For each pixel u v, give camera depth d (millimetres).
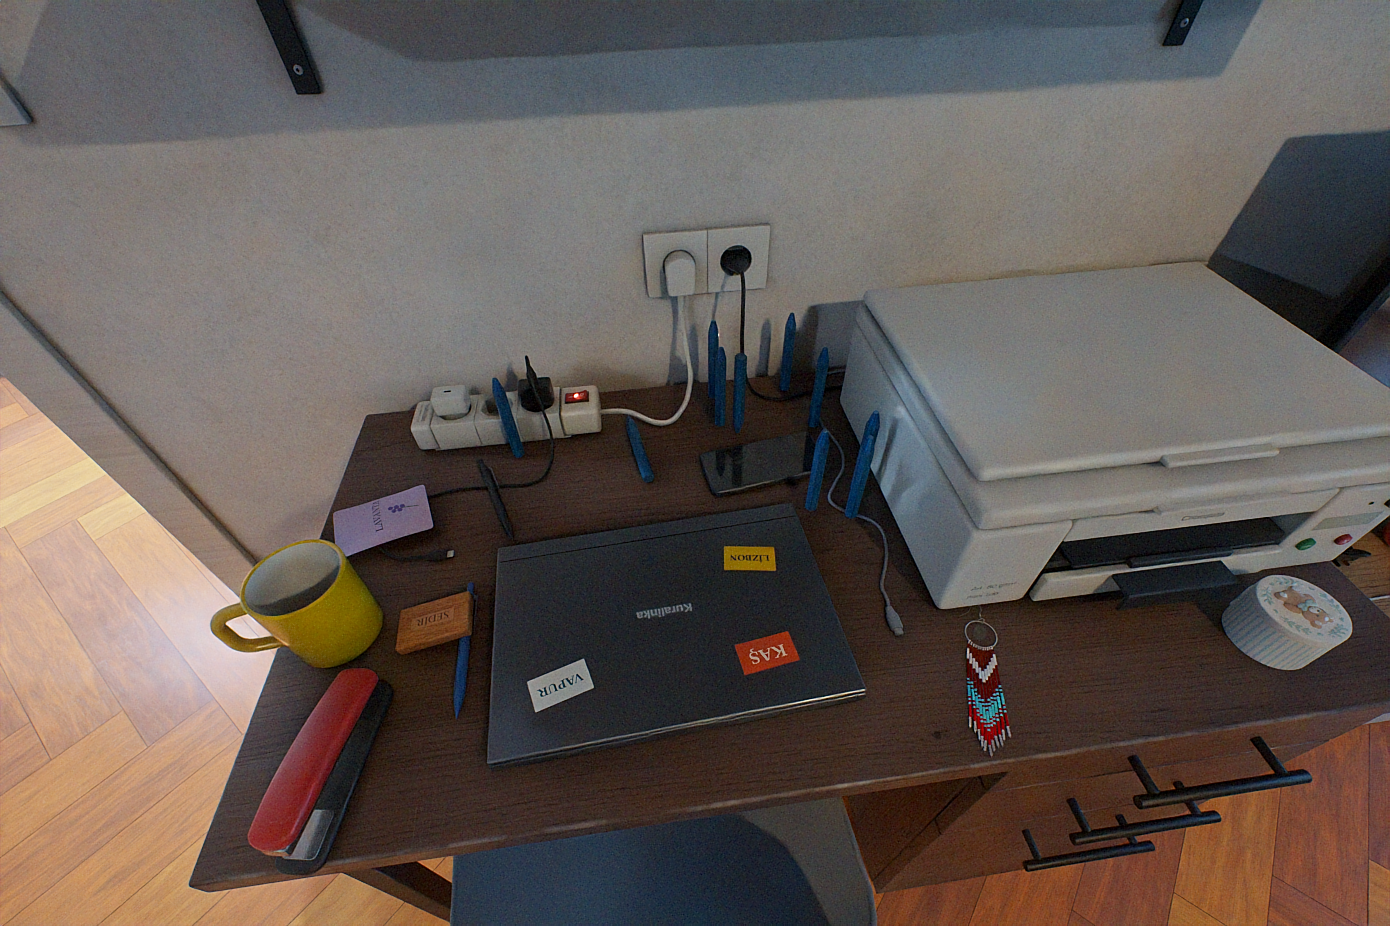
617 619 570
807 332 847
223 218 643
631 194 680
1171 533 571
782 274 777
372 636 573
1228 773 687
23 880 1094
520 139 626
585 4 553
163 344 735
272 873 452
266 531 990
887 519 675
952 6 591
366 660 568
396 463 752
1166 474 504
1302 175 772
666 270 719
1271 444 507
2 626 1460
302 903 1062
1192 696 530
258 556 1031
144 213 629
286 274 694
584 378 853
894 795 866
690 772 494
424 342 780
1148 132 706
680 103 621
